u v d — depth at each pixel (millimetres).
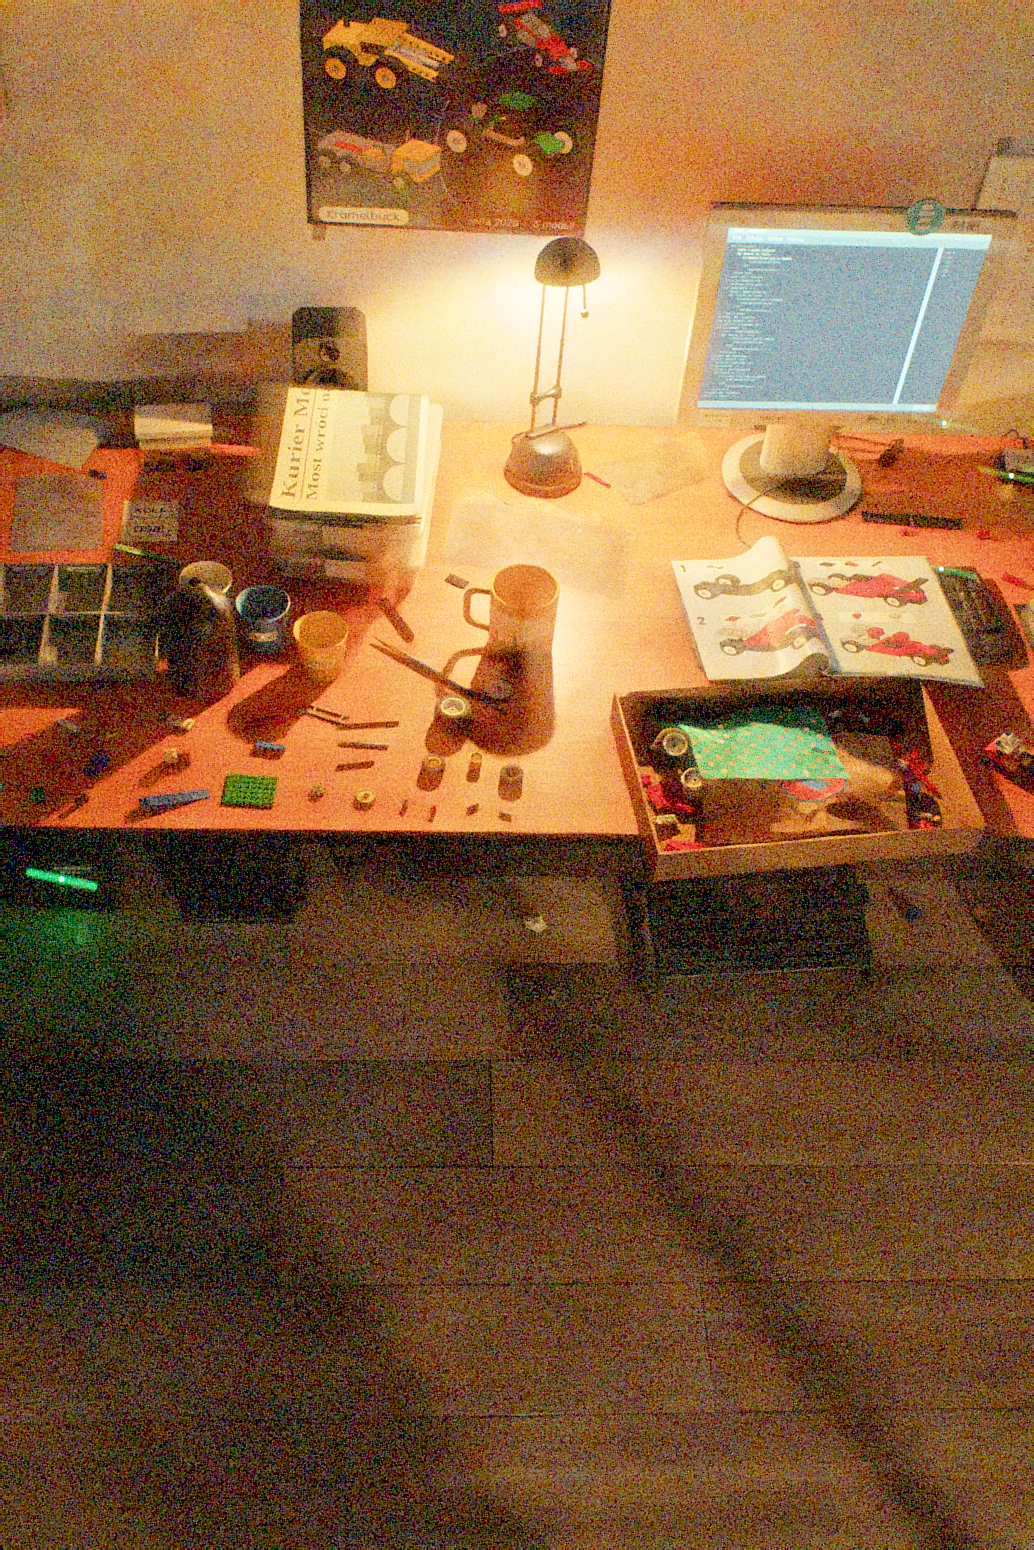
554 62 2074
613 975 2680
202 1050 2534
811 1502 2132
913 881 2857
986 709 2119
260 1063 2525
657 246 2290
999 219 2059
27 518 2251
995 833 1974
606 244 2284
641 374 2459
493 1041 2580
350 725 2022
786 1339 2279
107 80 2074
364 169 2180
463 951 2693
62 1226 2323
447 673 2099
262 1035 2559
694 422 2283
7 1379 2172
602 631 2172
